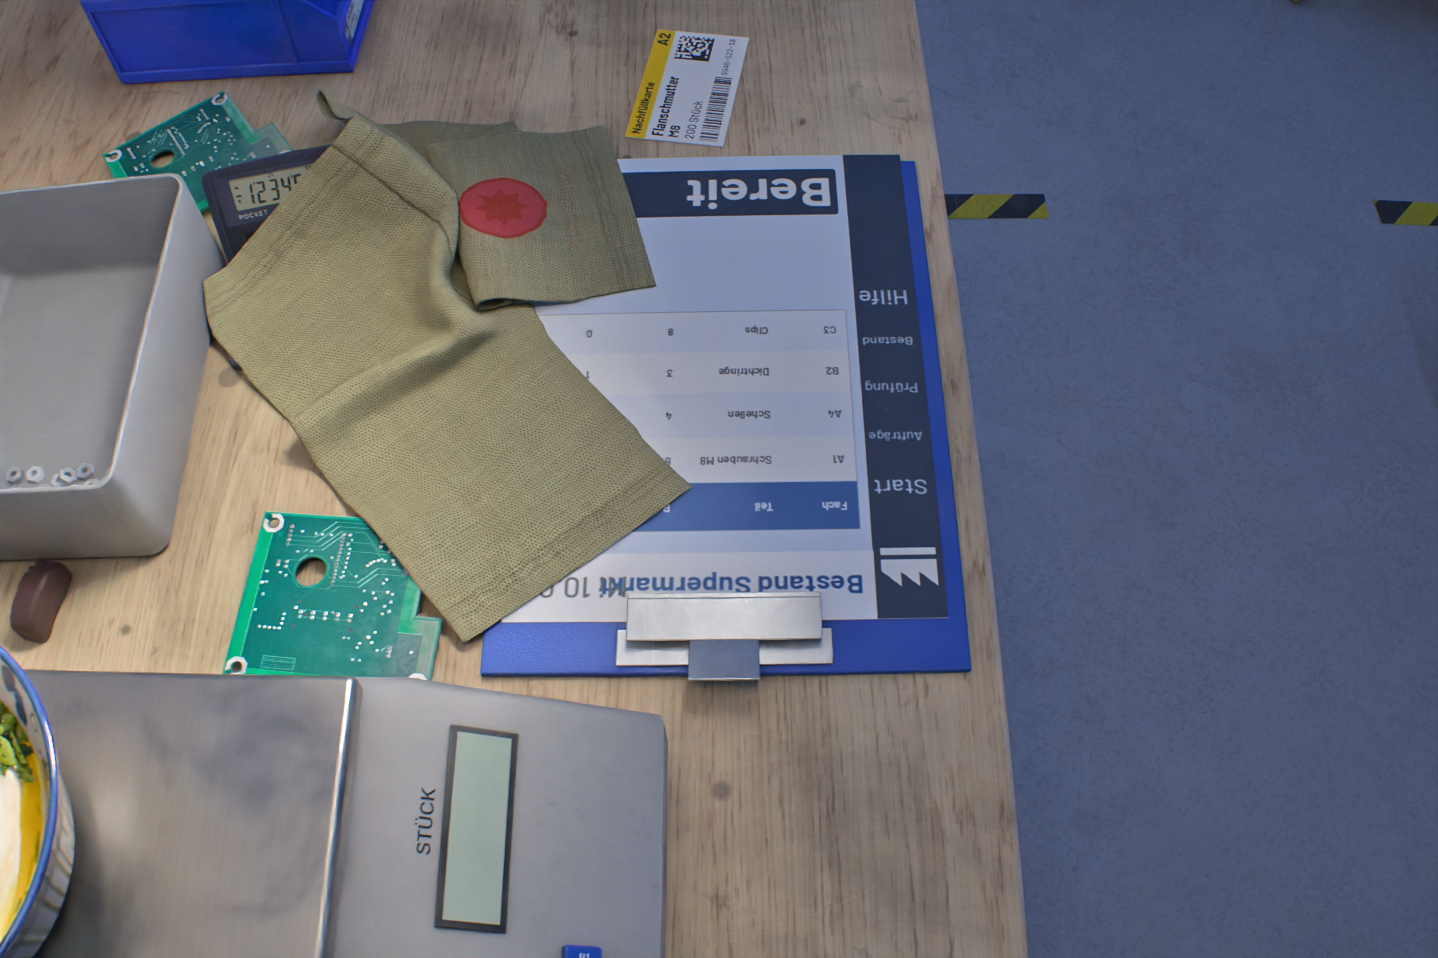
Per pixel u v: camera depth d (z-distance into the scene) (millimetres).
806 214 716
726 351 671
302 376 675
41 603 598
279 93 793
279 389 672
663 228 714
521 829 490
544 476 635
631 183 733
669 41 798
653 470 634
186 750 463
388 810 475
